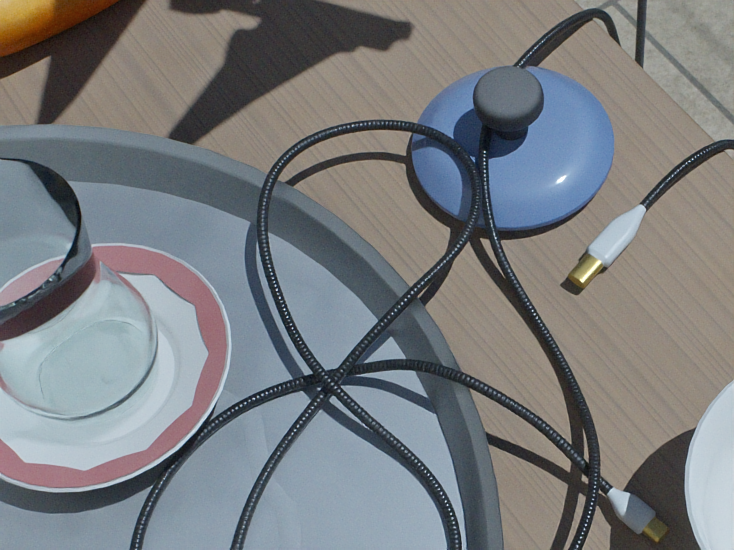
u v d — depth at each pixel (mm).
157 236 433
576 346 414
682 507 387
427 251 432
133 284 411
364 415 388
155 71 472
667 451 396
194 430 380
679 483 391
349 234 410
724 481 373
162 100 465
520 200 425
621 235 423
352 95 464
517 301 422
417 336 398
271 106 463
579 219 437
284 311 400
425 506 385
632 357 411
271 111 462
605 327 417
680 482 391
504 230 429
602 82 465
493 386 408
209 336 397
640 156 449
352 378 406
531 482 392
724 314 418
